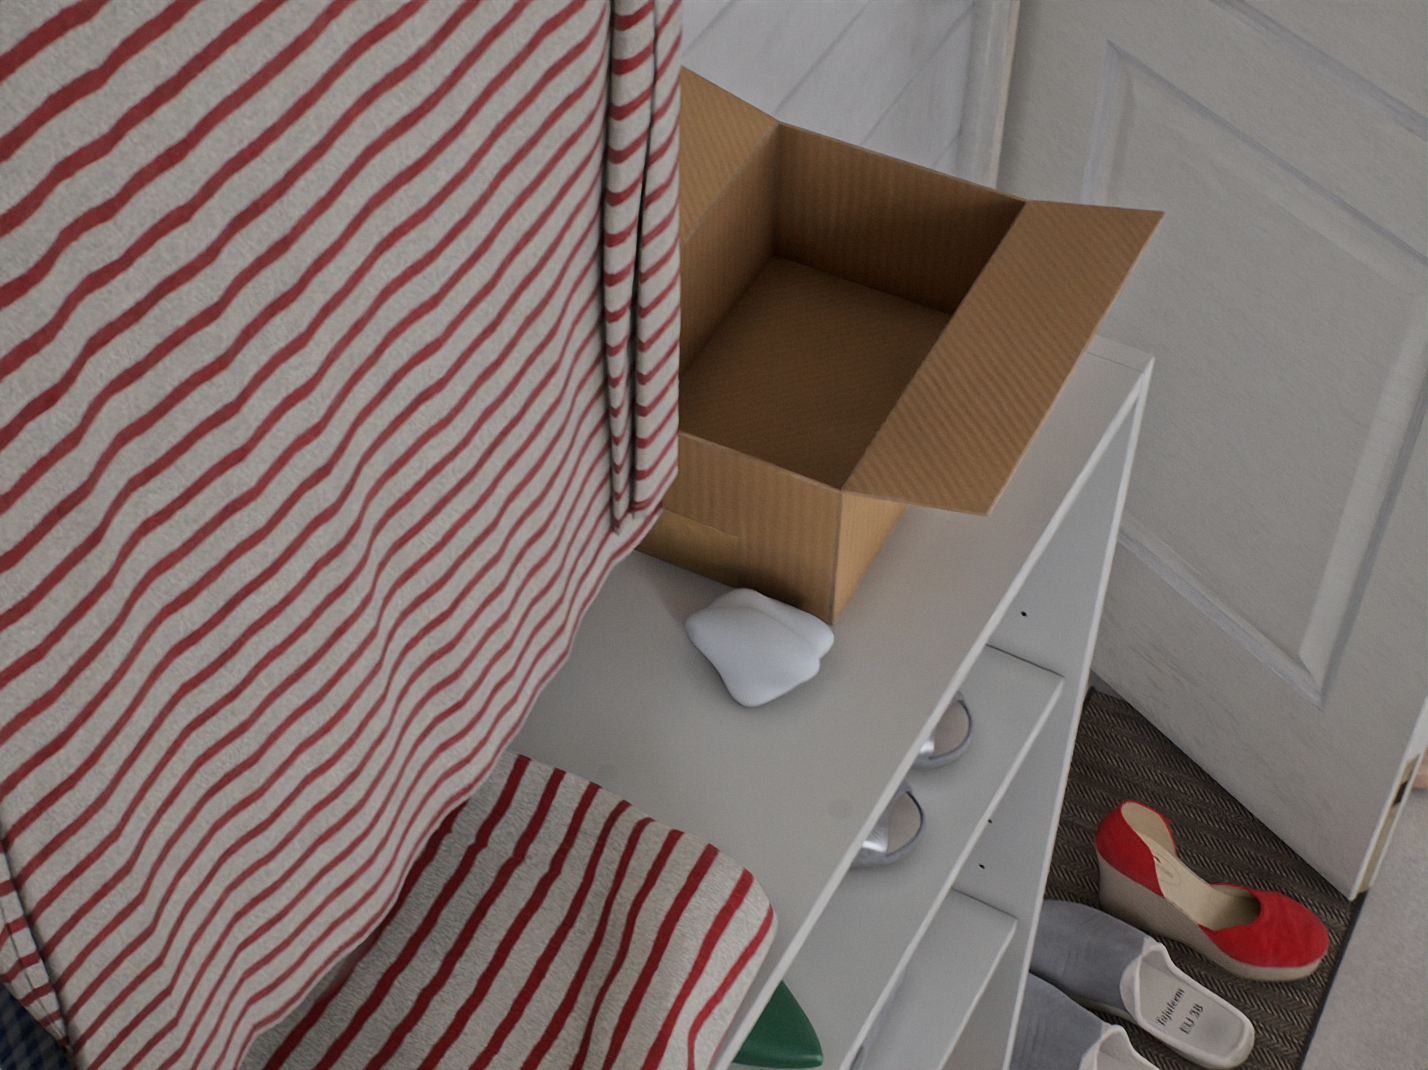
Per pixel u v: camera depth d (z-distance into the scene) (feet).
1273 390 6.850
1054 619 5.390
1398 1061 7.385
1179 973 7.465
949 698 4.221
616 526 3.822
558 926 3.760
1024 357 4.169
